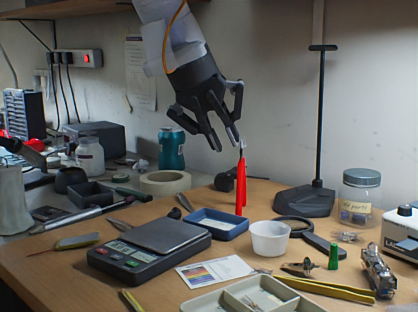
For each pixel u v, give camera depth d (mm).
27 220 766
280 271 579
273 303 500
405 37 730
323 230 704
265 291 525
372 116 795
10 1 1862
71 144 1192
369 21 768
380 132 789
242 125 1028
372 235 684
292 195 795
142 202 902
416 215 605
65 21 1550
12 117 1453
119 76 1364
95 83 1475
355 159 834
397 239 600
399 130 764
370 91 789
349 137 835
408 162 762
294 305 484
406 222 587
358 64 797
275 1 902
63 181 955
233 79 1023
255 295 517
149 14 615
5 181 735
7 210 745
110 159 1250
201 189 914
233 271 578
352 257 614
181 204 829
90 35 1445
